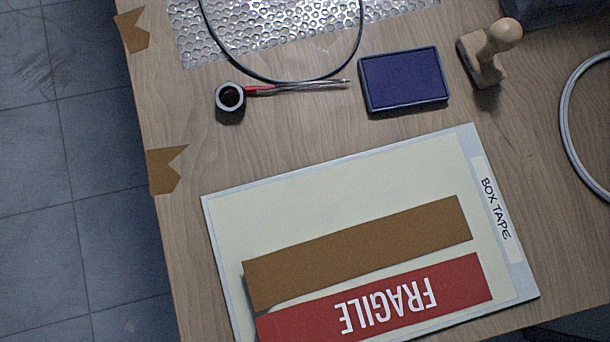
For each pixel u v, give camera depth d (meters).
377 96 0.466
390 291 0.428
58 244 1.166
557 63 0.501
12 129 1.222
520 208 0.462
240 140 0.456
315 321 0.417
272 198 0.440
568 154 0.474
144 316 1.143
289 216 0.438
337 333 0.416
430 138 0.466
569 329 1.001
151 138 0.450
